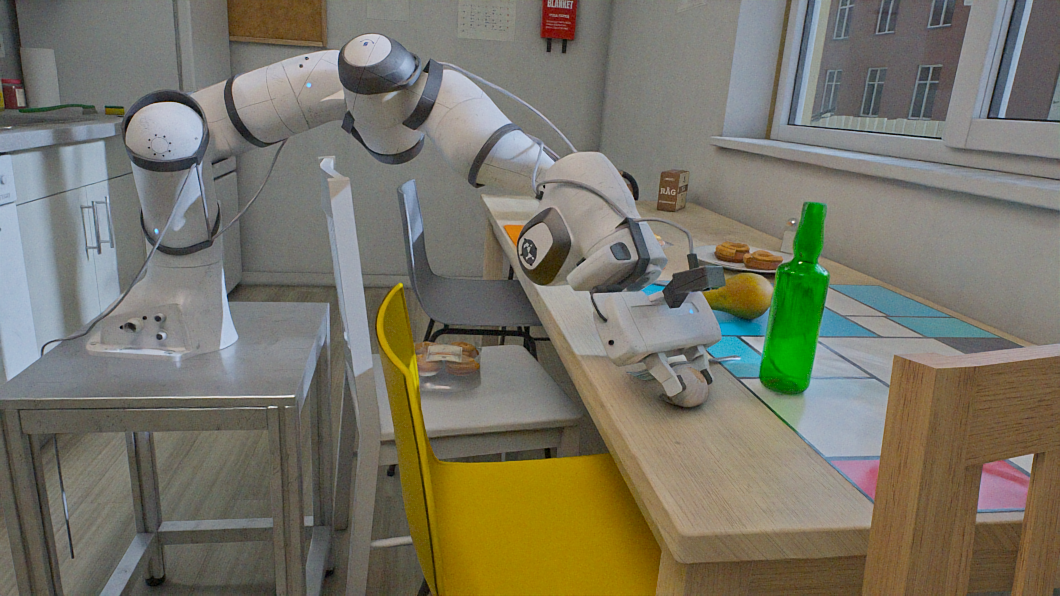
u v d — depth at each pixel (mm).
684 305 827
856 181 1554
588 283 768
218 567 1557
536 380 1547
